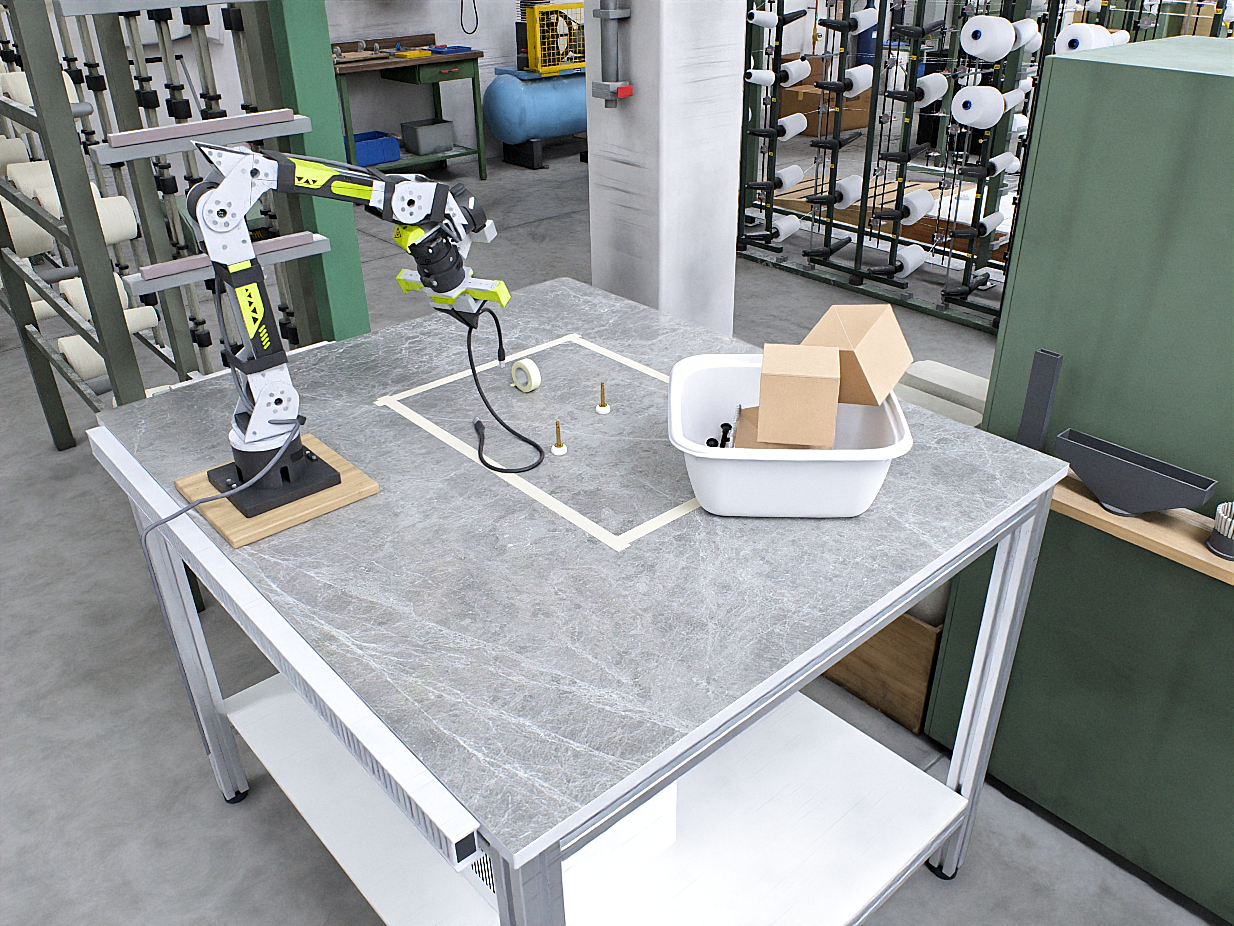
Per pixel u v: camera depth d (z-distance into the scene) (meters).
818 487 1.259
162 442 1.534
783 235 5.183
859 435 1.445
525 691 1.028
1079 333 1.583
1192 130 1.353
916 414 1.587
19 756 2.170
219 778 2.014
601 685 1.034
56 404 3.397
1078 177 1.499
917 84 4.290
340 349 1.860
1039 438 1.612
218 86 6.165
